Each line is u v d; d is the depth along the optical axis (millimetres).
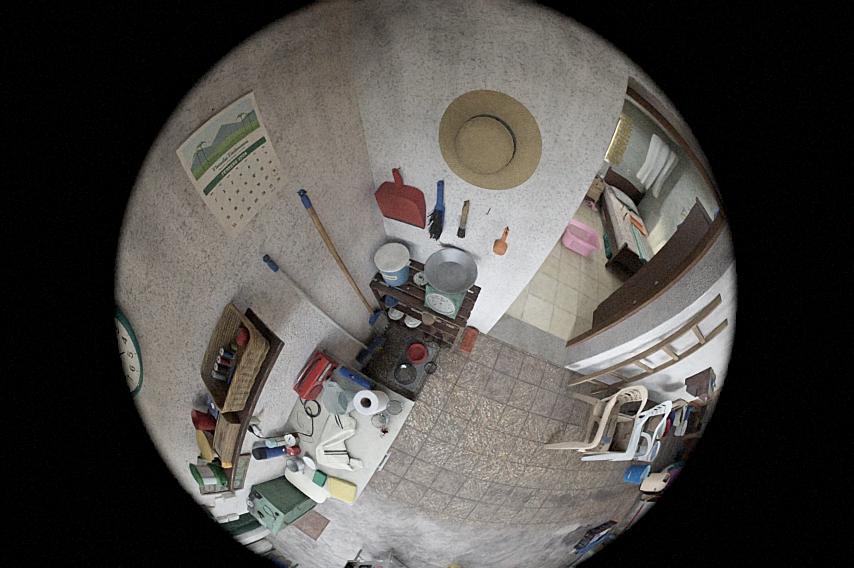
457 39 211
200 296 313
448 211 864
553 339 1780
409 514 1046
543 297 1987
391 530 920
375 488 1190
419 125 550
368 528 912
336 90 396
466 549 731
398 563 589
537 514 887
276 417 757
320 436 815
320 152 529
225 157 231
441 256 1026
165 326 184
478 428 1463
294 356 828
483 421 1489
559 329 1821
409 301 1213
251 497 374
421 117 517
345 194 760
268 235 505
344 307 1127
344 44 238
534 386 1594
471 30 166
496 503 1063
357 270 1109
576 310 1903
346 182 729
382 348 1659
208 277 331
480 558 600
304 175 526
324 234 706
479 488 1174
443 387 1643
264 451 579
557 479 1087
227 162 245
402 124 565
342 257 937
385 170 799
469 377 1673
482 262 1049
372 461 782
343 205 783
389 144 666
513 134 422
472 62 278
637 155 1483
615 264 2187
